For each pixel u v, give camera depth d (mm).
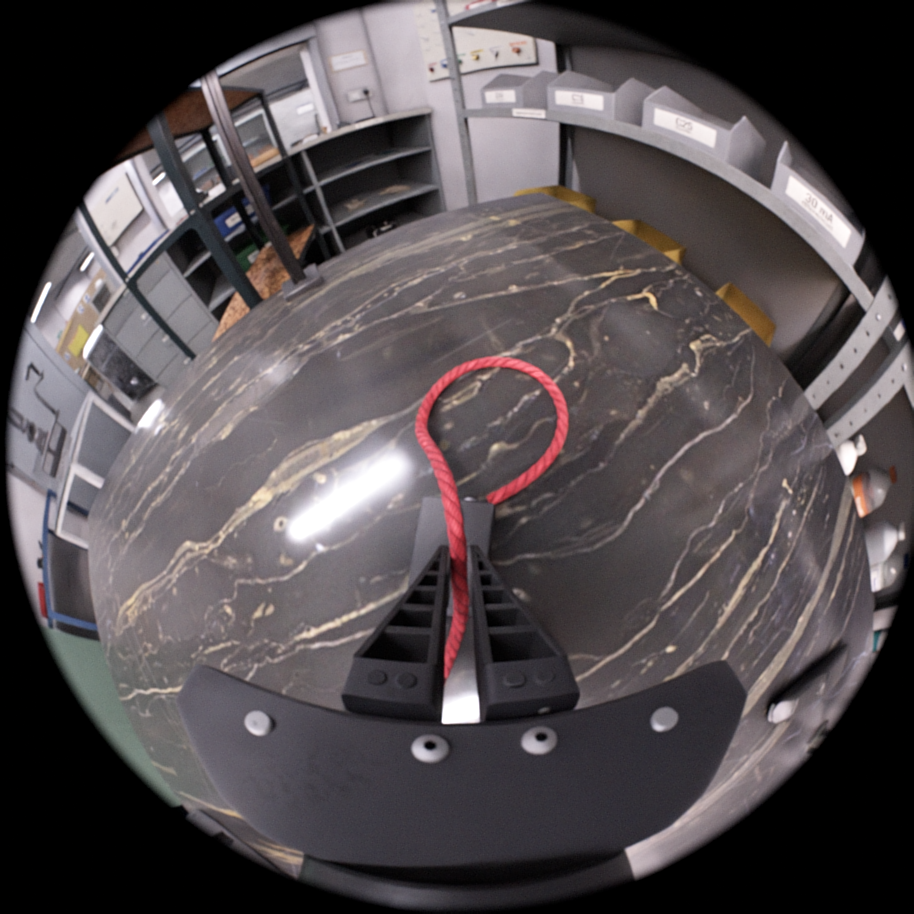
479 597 89
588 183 639
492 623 83
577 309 261
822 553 122
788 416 188
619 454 199
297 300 327
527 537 185
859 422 110
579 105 206
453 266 309
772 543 148
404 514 199
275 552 195
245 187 166
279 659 160
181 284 816
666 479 187
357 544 193
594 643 151
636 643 146
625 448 200
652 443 199
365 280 319
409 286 300
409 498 203
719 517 168
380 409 235
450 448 215
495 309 268
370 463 217
